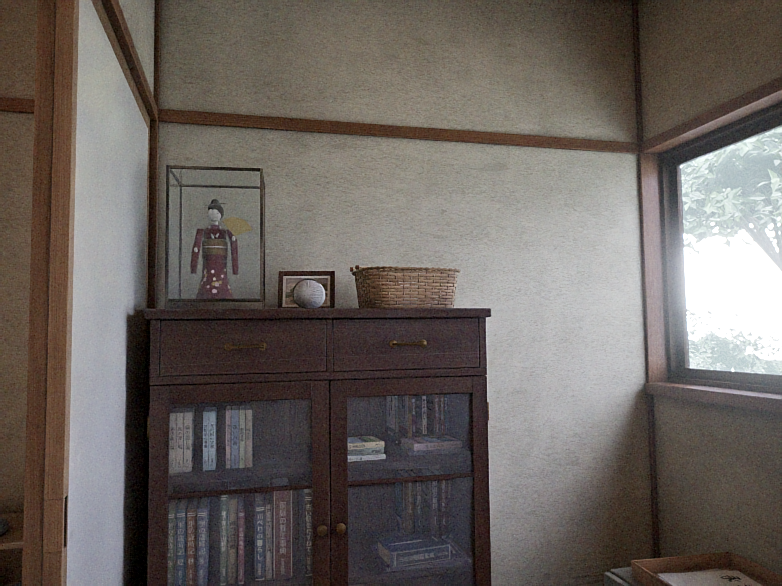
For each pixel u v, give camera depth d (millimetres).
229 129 2115
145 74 1871
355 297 2182
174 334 1622
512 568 2257
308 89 2191
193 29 2108
